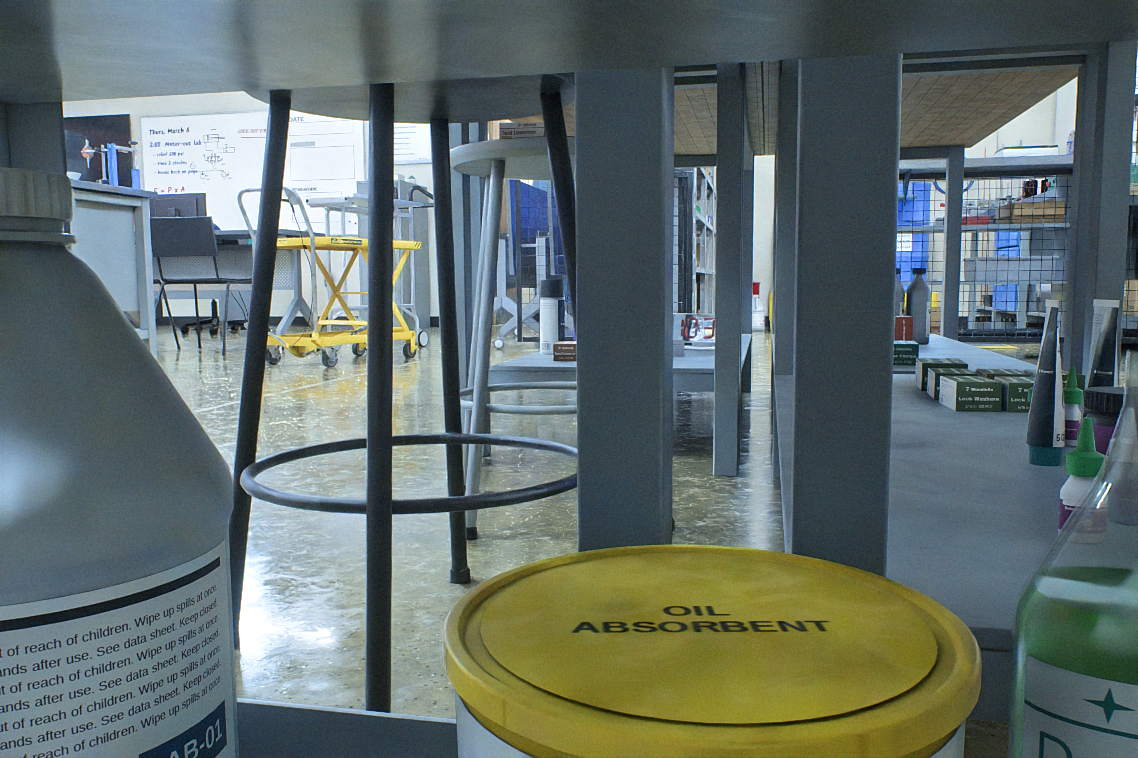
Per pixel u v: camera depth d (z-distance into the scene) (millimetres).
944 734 240
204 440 366
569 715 234
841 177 474
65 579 300
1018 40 341
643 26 319
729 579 344
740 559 369
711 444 2263
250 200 9089
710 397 3196
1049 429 905
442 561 1320
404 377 3974
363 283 8184
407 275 8214
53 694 301
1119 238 1686
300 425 2623
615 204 500
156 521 321
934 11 304
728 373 1864
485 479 1875
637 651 277
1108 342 884
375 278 789
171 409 352
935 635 290
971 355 2288
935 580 566
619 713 239
